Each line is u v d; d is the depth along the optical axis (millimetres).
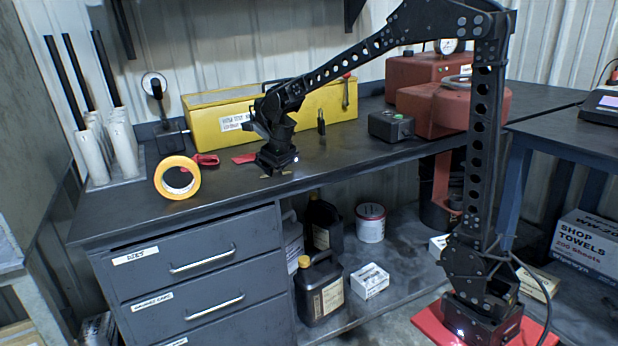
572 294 1357
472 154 508
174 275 878
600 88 1129
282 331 1119
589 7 1423
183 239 853
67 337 824
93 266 801
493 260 556
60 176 1051
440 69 1233
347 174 1021
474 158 535
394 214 1969
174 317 924
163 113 1177
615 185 1496
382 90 1713
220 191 892
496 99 445
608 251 1348
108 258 791
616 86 1107
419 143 1079
